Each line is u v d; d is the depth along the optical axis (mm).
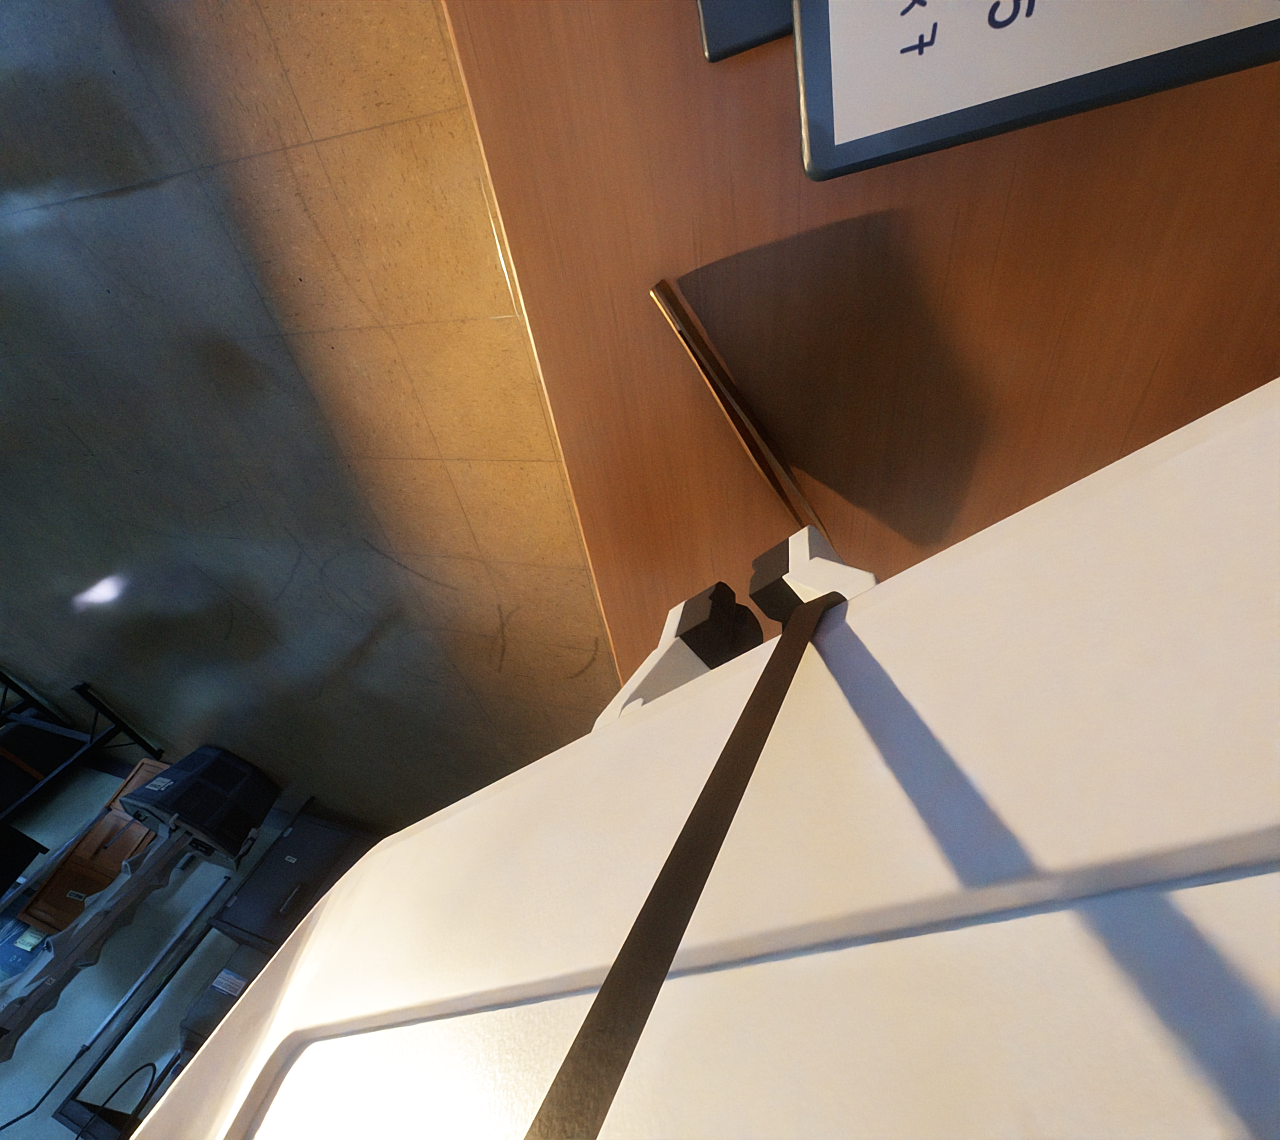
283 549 1747
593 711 1769
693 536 240
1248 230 132
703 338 187
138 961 3113
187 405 1463
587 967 51
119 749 4084
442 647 1813
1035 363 162
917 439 185
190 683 2756
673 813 59
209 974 3005
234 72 911
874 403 182
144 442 1624
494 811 91
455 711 2063
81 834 3038
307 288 1124
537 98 159
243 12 853
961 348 165
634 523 245
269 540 1740
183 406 1470
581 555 1353
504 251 955
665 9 139
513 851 77
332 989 84
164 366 1398
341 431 1345
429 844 100
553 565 1406
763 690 57
